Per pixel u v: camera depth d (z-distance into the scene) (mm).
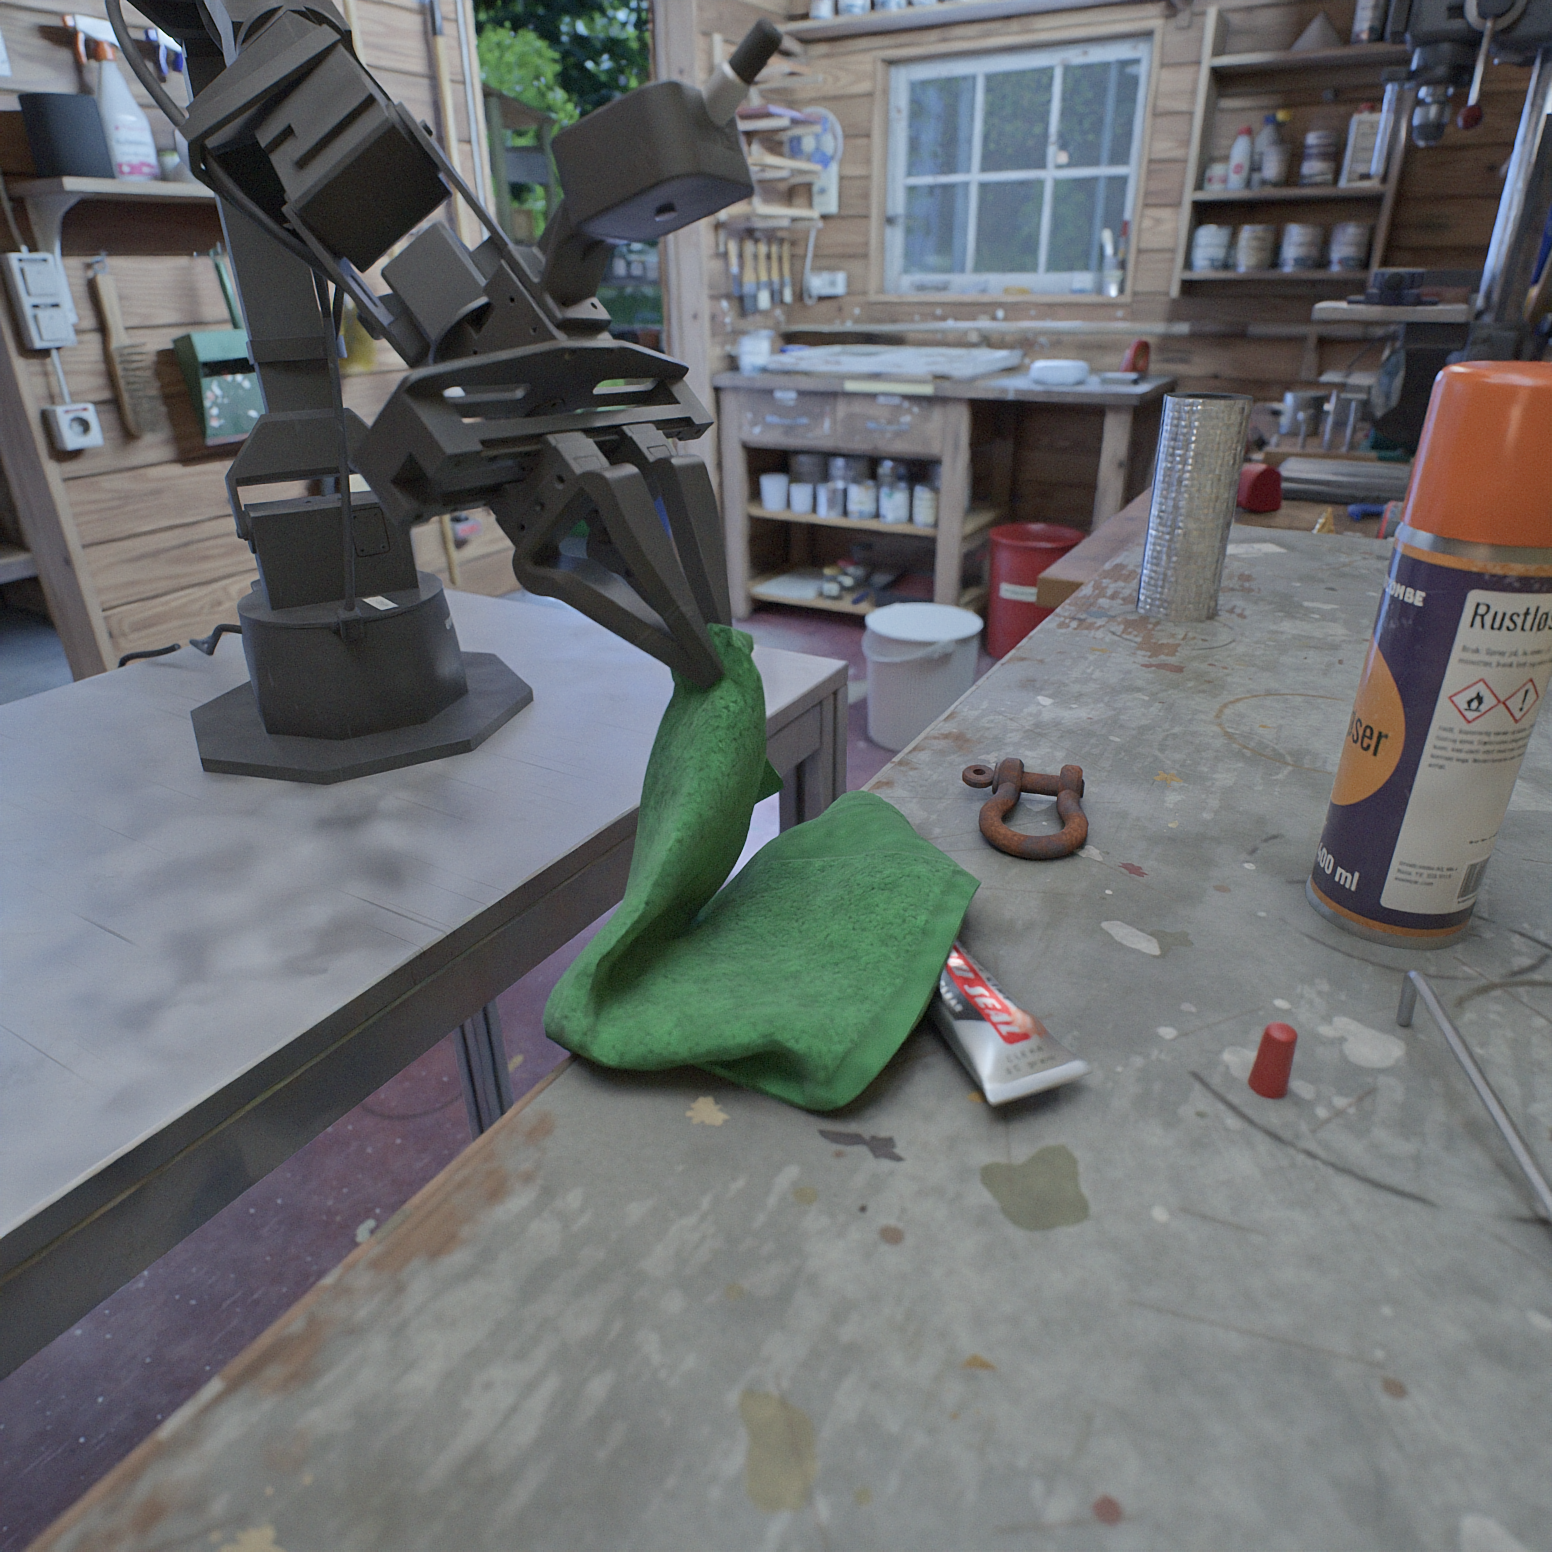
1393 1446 218
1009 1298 252
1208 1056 329
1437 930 375
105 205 1836
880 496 3527
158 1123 352
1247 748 538
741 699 356
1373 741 364
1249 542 939
